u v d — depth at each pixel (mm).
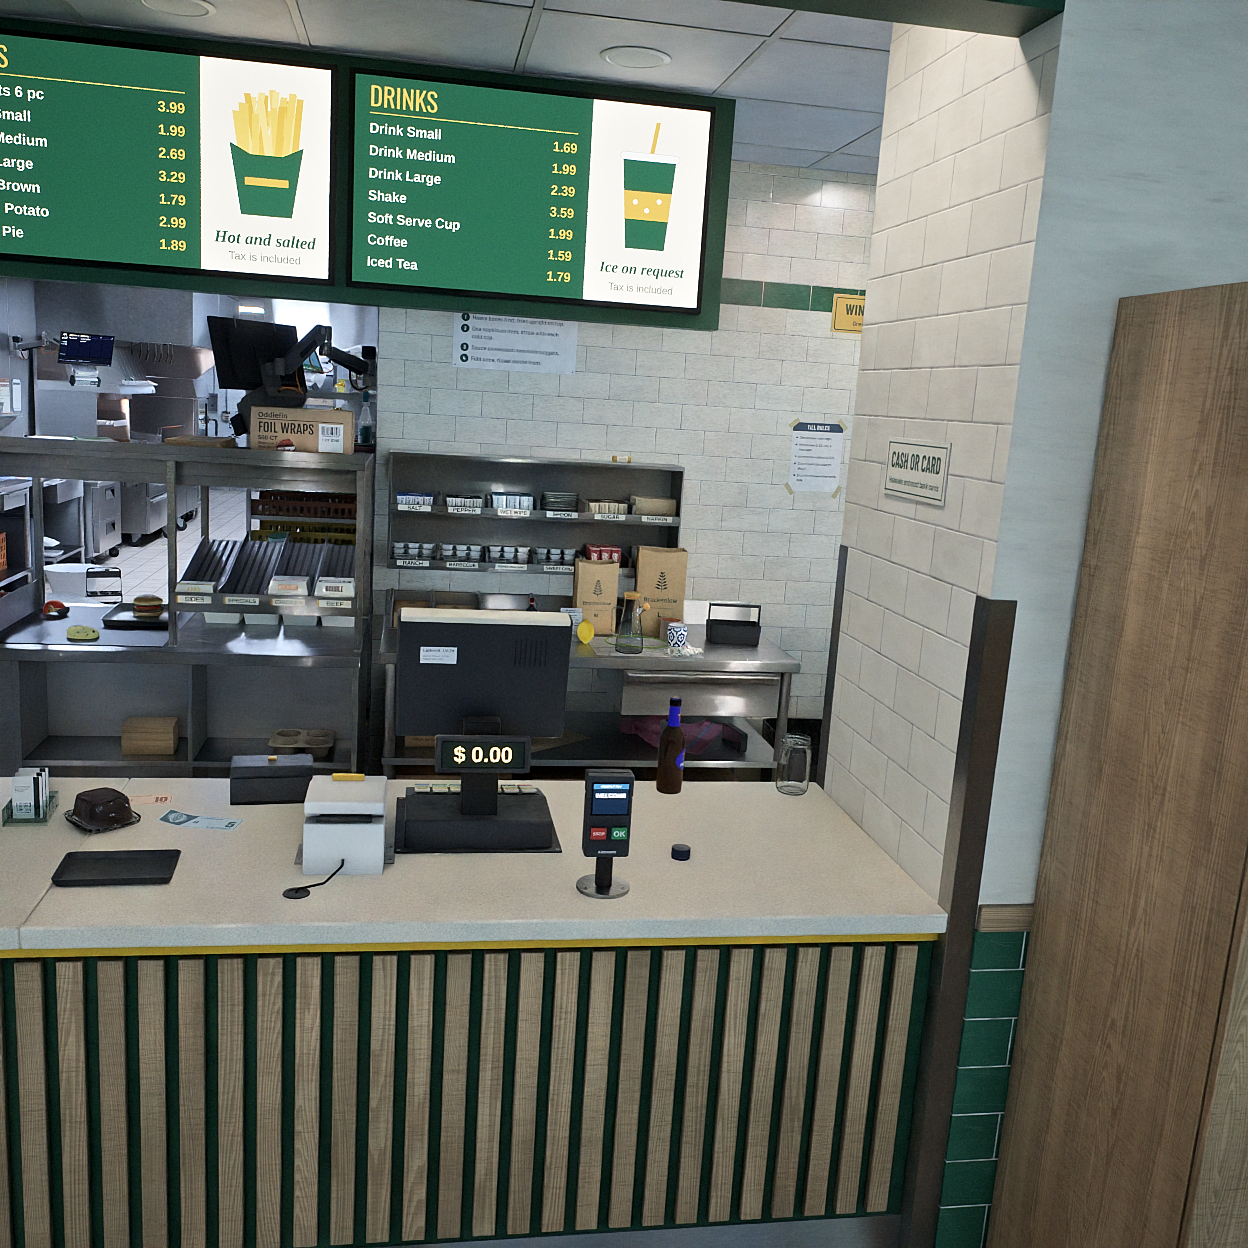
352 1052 2043
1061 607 2067
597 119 3524
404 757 4083
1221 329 1701
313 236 3458
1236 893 1637
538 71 3468
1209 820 1696
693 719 4819
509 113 3480
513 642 2301
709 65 3295
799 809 2669
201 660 3799
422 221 3500
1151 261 1966
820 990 2193
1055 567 2050
